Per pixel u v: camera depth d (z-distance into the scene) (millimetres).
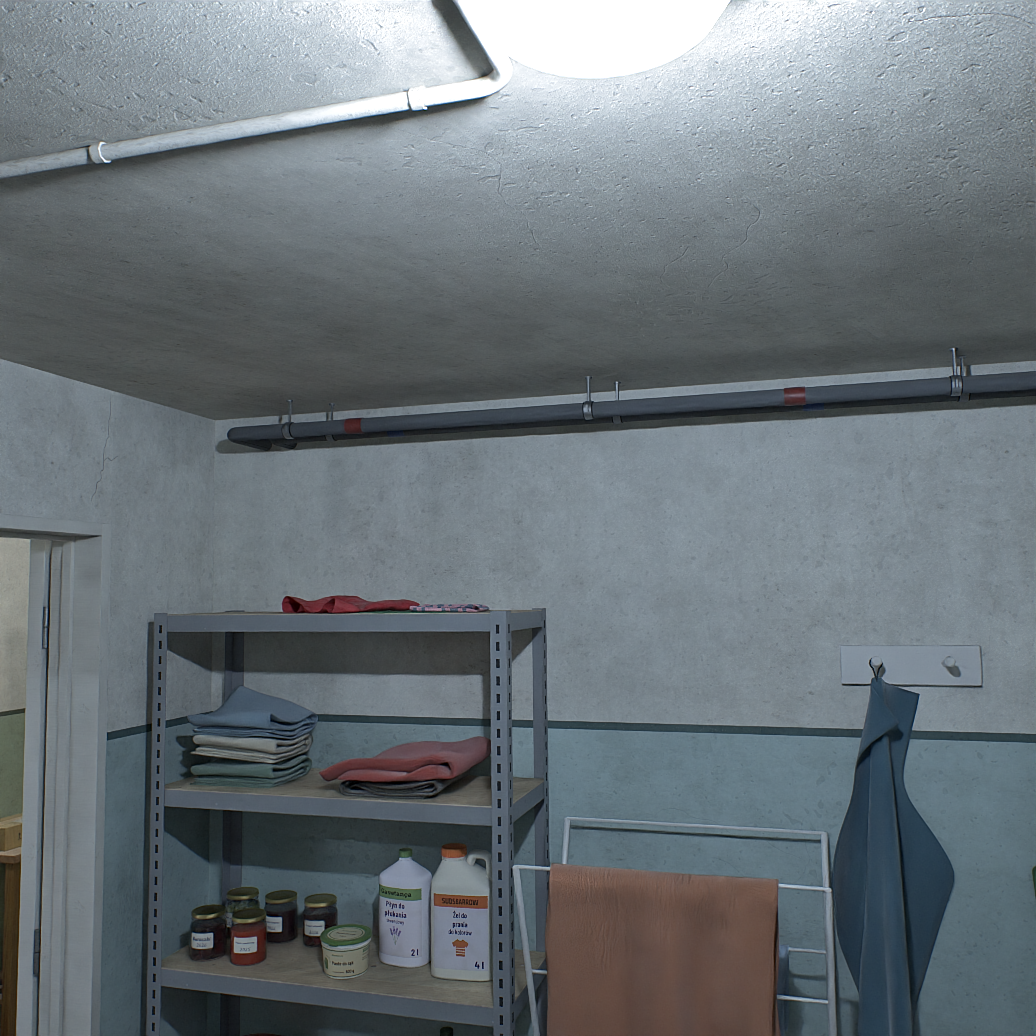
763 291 1628
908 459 2209
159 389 2337
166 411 2544
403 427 2372
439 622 2148
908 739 2162
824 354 2068
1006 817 2097
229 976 2236
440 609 2201
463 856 2252
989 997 2081
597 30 688
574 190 1210
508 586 2464
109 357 2021
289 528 2659
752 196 1235
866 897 2083
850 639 2217
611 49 713
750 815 2252
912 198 1247
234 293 1605
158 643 2352
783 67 931
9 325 1776
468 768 2202
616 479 2403
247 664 2666
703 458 2345
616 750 2353
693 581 2330
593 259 1461
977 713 2129
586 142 1081
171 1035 2477
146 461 2460
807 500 2267
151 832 2319
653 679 2340
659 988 1769
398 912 2282
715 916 1782
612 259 1462
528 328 1838
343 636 2588
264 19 844
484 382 2303
